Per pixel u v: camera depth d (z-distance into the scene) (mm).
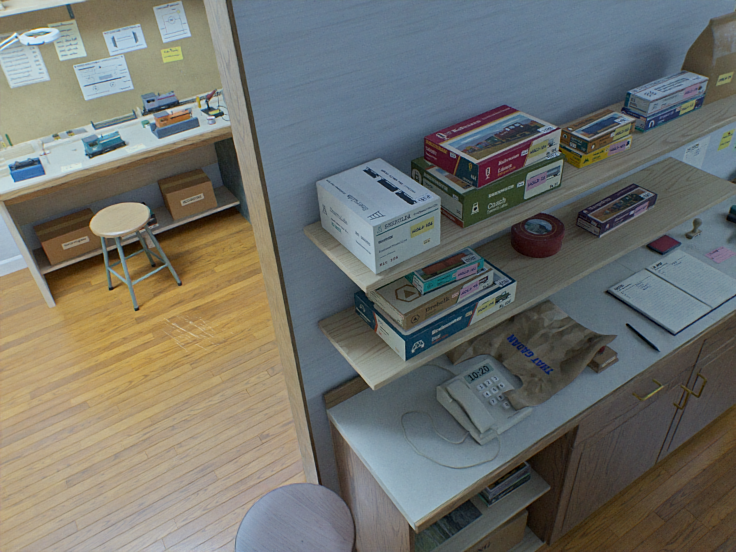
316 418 1820
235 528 2484
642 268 2214
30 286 3770
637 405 2015
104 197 3941
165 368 3184
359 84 1310
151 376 3146
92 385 3118
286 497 1756
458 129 1430
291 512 1721
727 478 2552
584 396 1780
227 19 1088
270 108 1223
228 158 4017
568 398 1778
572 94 1718
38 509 2595
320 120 1302
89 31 3436
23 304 3641
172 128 3498
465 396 1693
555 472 2004
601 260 1749
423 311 1463
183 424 2900
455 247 1338
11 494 2658
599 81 1756
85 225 3733
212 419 2914
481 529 1958
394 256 1273
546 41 1556
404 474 1611
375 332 1567
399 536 1673
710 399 2452
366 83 1319
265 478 2654
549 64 1605
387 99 1372
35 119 3509
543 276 1707
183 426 2891
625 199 1894
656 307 2033
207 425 2888
